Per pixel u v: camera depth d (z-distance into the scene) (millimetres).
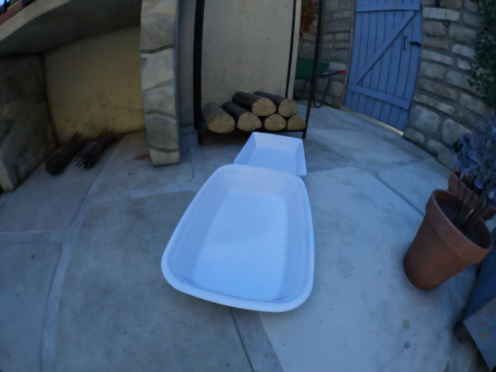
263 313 255
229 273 312
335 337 208
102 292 236
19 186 433
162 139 592
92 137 893
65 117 749
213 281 295
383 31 1264
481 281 137
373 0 1149
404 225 429
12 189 389
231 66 975
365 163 786
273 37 934
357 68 1820
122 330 190
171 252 273
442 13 501
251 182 519
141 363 152
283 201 500
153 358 165
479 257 122
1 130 293
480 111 572
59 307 172
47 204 389
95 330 171
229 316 247
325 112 1877
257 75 1051
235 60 960
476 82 502
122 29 639
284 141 796
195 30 696
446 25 544
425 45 863
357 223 444
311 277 242
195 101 902
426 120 1134
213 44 869
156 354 172
